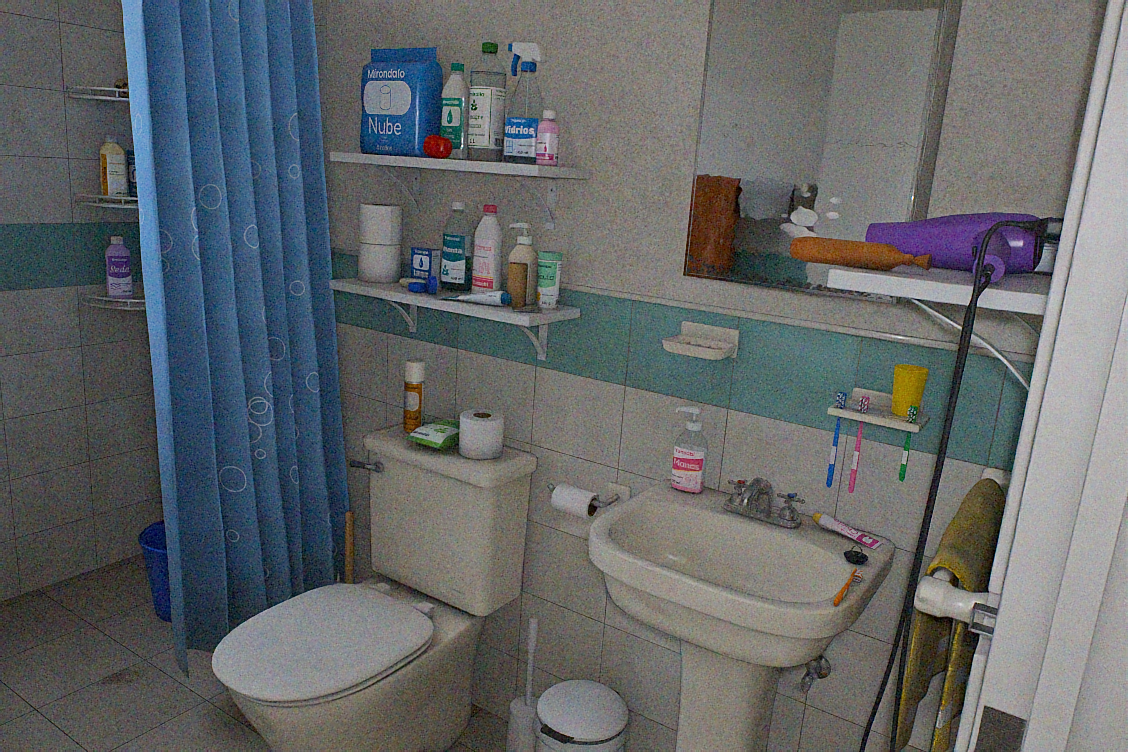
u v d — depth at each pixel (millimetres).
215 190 2024
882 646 1661
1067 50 1334
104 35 2622
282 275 2188
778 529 1613
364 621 1889
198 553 2162
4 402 2580
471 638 2038
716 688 1588
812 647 1364
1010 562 706
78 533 2854
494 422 1964
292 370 2323
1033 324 1423
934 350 1518
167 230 1992
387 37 2123
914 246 1109
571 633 2102
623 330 1876
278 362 2253
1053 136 1363
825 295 1612
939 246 1087
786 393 1688
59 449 2748
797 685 1778
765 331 1691
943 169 1462
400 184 2086
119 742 2090
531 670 2091
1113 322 638
